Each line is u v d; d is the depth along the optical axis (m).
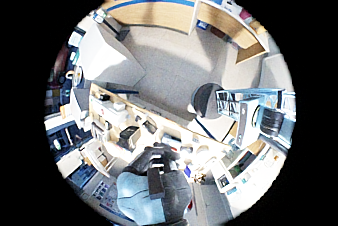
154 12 0.465
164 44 0.945
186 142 0.412
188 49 0.941
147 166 0.109
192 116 1.226
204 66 0.994
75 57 0.303
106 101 0.340
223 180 0.785
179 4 0.284
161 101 1.204
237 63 0.836
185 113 1.223
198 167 0.474
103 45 0.255
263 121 0.170
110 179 2.193
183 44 0.922
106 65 0.409
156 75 1.100
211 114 0.889
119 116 0.313
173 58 1.007
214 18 0.422
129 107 0.385
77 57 0.334
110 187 1.812
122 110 0.349
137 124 0.408
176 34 0.871
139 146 0.454
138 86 1.168
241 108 0.288
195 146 0.416
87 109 0.508
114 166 2.063
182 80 1.090
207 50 0.907
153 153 0.121
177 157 0.114
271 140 0.148
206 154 0.385
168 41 0.924
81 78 0.574
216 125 1.232
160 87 1.146
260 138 0.241
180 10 0.379
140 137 0.410
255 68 0.804
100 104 0.293
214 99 0.836
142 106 0.975
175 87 1.128
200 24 0.682
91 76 0.359
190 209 0.797
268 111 0.140
